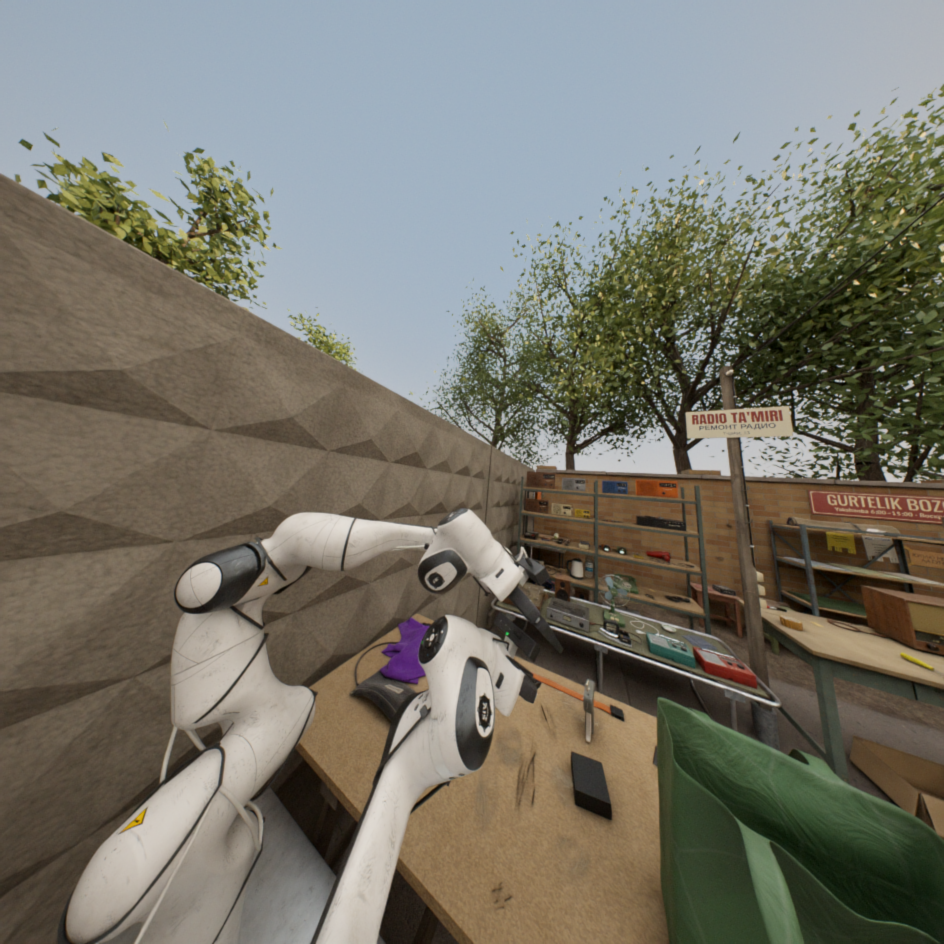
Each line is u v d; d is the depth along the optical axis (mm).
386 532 503
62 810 415
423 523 1340
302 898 423
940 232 3461
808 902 269
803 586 2562
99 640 442
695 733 430
